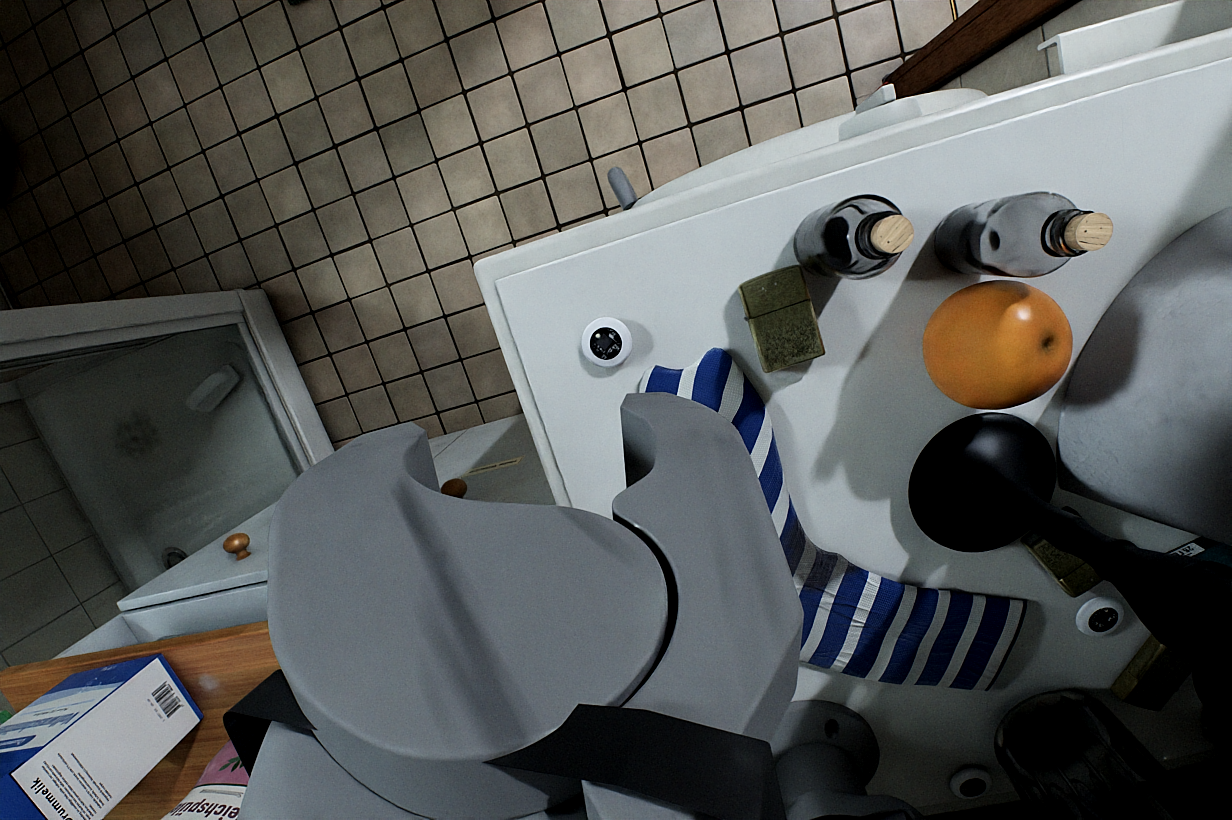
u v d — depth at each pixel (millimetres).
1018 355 249
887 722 395
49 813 403
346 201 1173
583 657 55
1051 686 371
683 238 315
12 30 1145
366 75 1094
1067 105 271
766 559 67
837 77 997
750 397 330
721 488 84
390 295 1222
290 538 81
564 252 328
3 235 1296
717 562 67
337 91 1109
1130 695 351
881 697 389
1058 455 322
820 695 394
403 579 69
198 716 547
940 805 416
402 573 71
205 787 450
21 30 1143
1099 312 298
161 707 515
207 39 1107
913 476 329
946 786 406
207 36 1106
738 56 1007
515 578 68
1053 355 250
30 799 395
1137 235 284
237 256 1238
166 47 1120
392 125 1116
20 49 1156
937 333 279
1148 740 375
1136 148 272
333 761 58
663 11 1000
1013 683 373
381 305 1231
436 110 1098
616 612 61
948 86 838
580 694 51
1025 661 367
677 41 1012
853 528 354
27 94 1184
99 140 1197
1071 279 295
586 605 62
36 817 393
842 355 323
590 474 365
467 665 55
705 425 109
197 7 1090
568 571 68
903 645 362
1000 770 396
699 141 1058
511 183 1123
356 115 1118
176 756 580
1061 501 332
